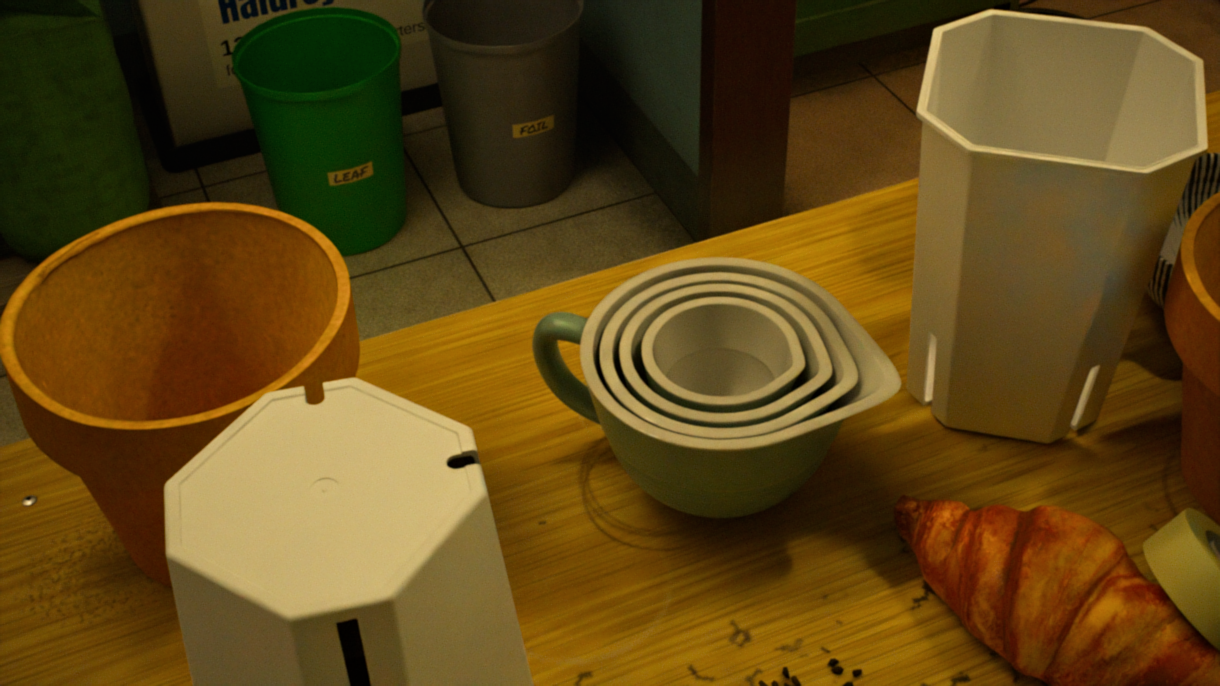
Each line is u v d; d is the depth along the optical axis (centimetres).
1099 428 61.5
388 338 66.6
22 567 57.1
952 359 58.8
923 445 61.0
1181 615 50.8
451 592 39.8
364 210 202.2
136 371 57.8
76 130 178.4
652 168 215.7
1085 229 52.7
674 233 209.2
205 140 221.2
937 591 53.9
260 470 40.8
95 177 183.5
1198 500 57.9
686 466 52.5
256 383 59.6
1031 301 55.6
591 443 61.4
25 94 172.8
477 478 40.3
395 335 66.7
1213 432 54.3
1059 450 60.6
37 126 175.7
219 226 56.3
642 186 217.8
